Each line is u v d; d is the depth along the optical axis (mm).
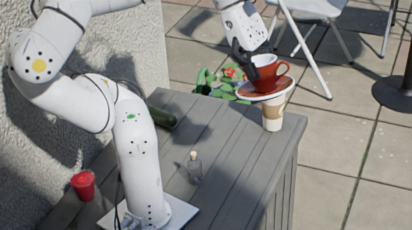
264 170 1618
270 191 1561
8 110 1289
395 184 2421
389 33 3436
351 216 2282
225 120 1794
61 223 1465
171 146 1698
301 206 2323
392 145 2618
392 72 3098
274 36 3392
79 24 1001
